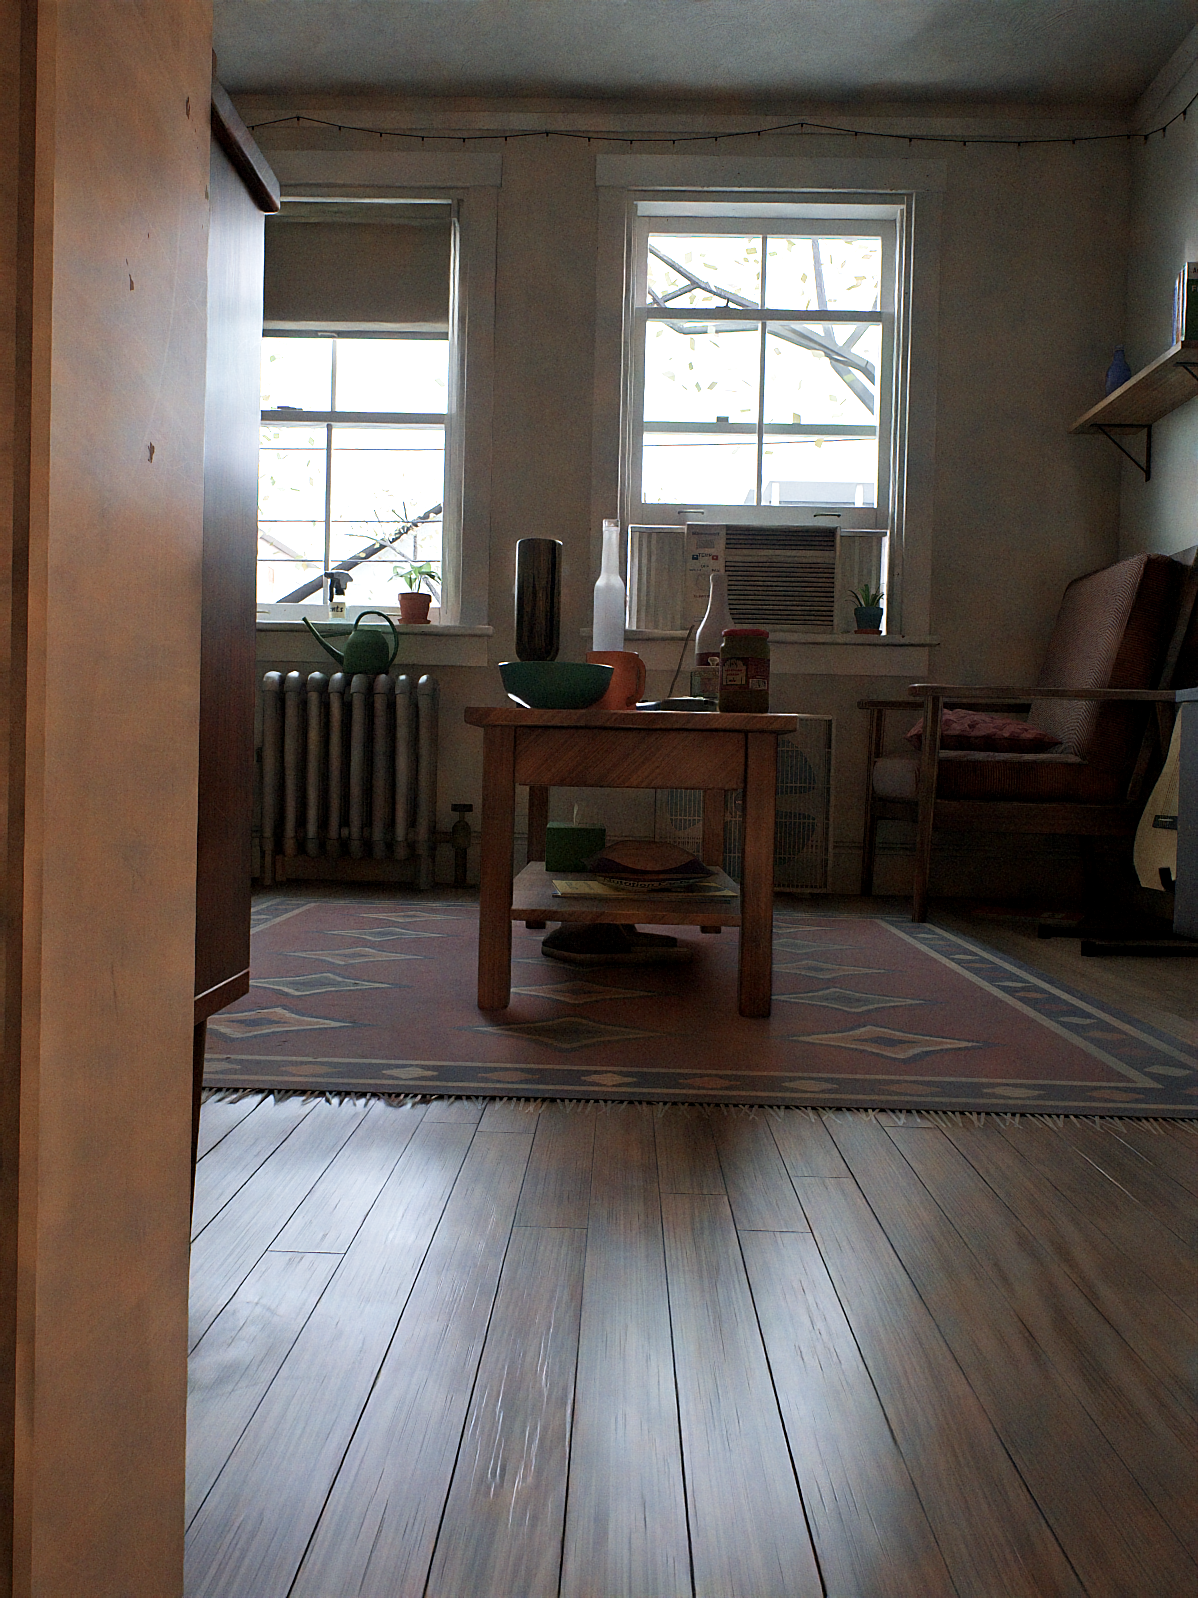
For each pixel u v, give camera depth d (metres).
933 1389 0.719
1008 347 3.619
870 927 2.824
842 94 3.578
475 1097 1.313
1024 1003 1.925
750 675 1.750
